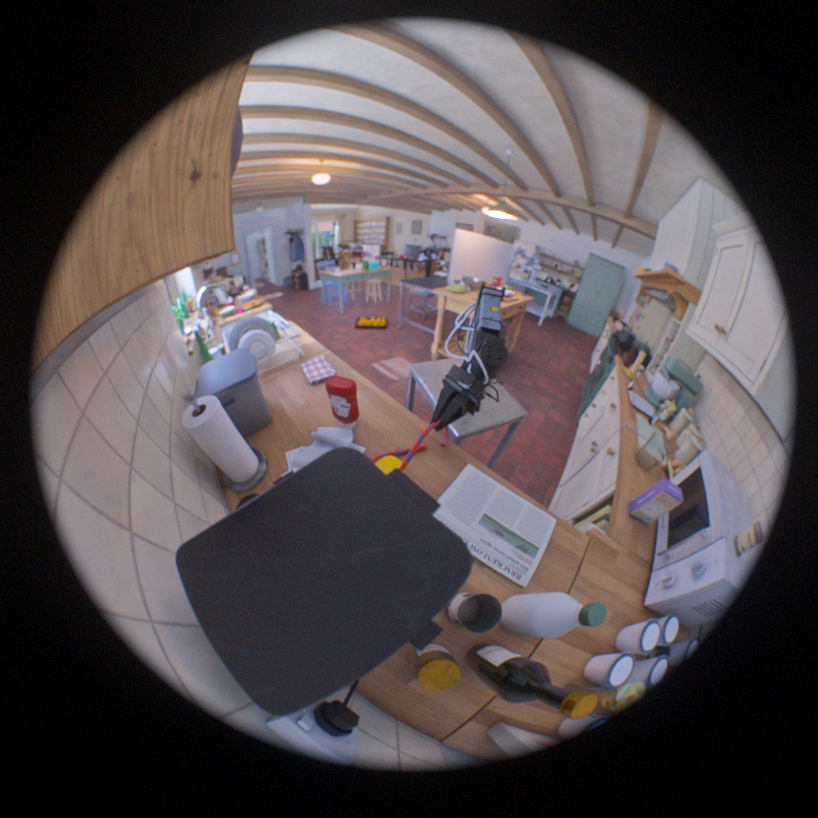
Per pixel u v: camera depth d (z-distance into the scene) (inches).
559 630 5.56
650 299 57.13
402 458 22.48
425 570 5.17
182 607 2.68
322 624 3.51
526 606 8.64
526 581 12.55
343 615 3.85
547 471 60.74
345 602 4.18
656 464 21.28
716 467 8.19
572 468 48.99
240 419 20.36
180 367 18.63
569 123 15.59
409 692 5.56
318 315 144.53
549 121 19.77
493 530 16.45
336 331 124.29
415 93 19.66
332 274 129.45
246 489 16.84
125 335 6.61
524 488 56.29
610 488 23.86
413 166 81.72
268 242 201.57
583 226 119.58
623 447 24.62
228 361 20.47
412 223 283.00
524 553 14.56
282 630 3.04
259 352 29.66
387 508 6.70
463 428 29.05
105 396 3.94
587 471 38.16
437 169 80.98
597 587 10.73
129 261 2.01
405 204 218.63
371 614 4.00
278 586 4.10
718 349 12.77
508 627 9.06
